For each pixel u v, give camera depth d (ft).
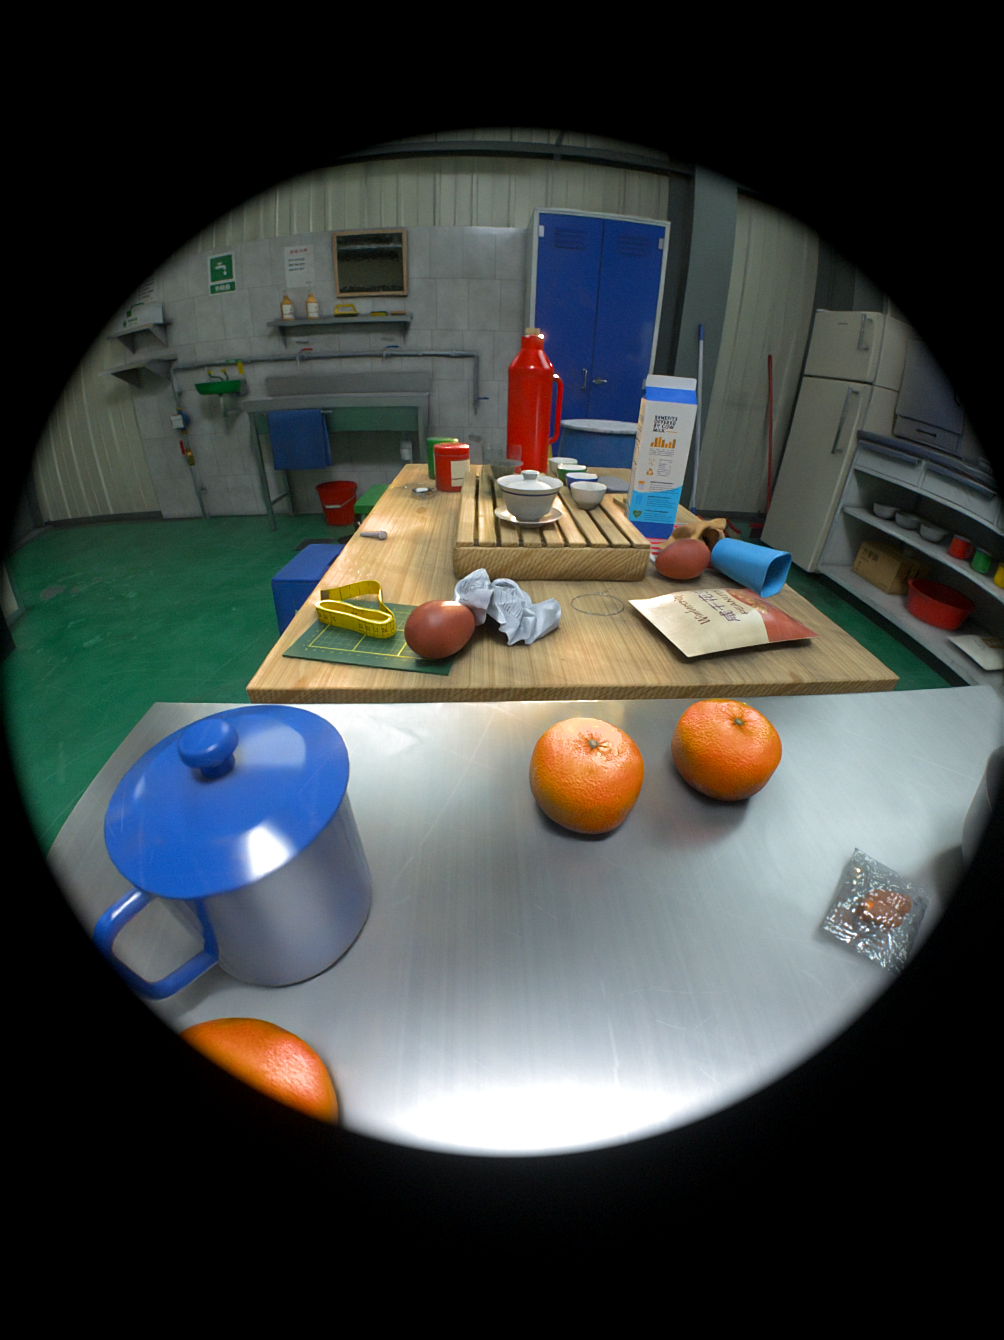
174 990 0.451
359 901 0.595
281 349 8.701
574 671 1.475
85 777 3.654
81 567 7.828
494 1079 0.470
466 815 0.805
